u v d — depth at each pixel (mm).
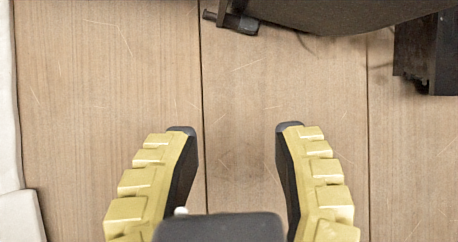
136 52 287
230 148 300
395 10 177
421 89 326
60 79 278
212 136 298
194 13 293
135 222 98
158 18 289
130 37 286
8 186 263
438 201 332
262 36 302
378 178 322
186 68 293
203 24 294
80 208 283
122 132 287
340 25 234
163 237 54
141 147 289
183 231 56
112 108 285
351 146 317
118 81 285
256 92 302
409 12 175
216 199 299
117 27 284
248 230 56
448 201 333
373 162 320
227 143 300
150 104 290
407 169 326
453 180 334
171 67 291
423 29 277
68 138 280
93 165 284
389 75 321
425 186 329
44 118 277
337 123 314
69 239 282
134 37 286
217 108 298
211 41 296
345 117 315
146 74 289
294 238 95
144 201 106
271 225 57
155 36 289
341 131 315
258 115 303
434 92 249
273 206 307
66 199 281
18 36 273
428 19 270
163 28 290
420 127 327
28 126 276
